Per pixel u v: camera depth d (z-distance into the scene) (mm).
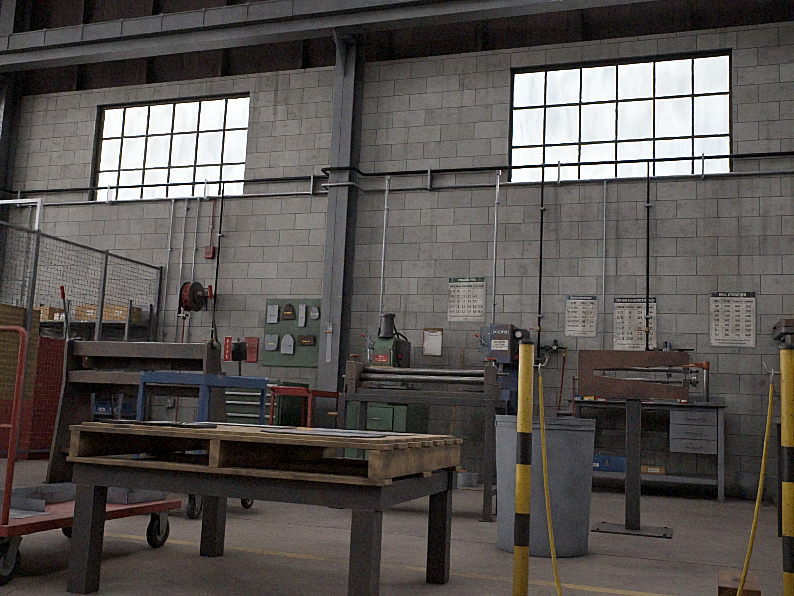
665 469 8551
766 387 8352
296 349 10070
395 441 2852
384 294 9820
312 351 9998
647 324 8738
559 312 9126
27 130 11948
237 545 4133
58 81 12071
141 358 6760
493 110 9701
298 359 10042
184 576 3350
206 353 6306
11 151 11971
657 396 5418
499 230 9476
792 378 2413
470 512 5960
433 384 9473
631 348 8823
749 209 8640
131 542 4075
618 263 8994
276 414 9153
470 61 9881
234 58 11139
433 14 9333
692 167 8968
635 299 8880
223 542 3863
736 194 8702
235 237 10585
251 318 10348
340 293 9675
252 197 10586
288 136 10541
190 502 4945
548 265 9238
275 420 9147
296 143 10489
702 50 9024
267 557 3849
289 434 2829
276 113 10645
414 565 3823
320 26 9912
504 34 9939
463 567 3830
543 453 2612
